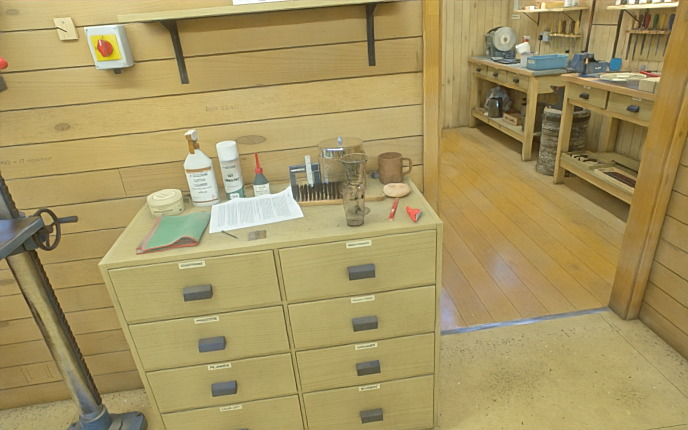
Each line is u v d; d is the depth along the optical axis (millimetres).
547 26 4322
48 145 1445
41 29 1308
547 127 3740
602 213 3124
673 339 1898
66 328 1450
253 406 1419
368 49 1439
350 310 1303
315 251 1205
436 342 1403
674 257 1837
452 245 2872
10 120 1399
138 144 1479
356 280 1261
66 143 1449
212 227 1301
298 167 1454
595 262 2563
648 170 1827
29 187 1495
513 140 4895
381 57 1457
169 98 1430
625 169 3203
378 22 1410
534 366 1875
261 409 1429
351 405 1471
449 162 4373
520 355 1940
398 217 1271
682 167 1745
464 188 3735
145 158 1502
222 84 1432
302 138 1540
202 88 1429
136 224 1365
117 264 1154
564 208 3243
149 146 1487
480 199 3504
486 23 5080
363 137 1566
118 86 1395
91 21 1311
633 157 3397
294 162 1574
